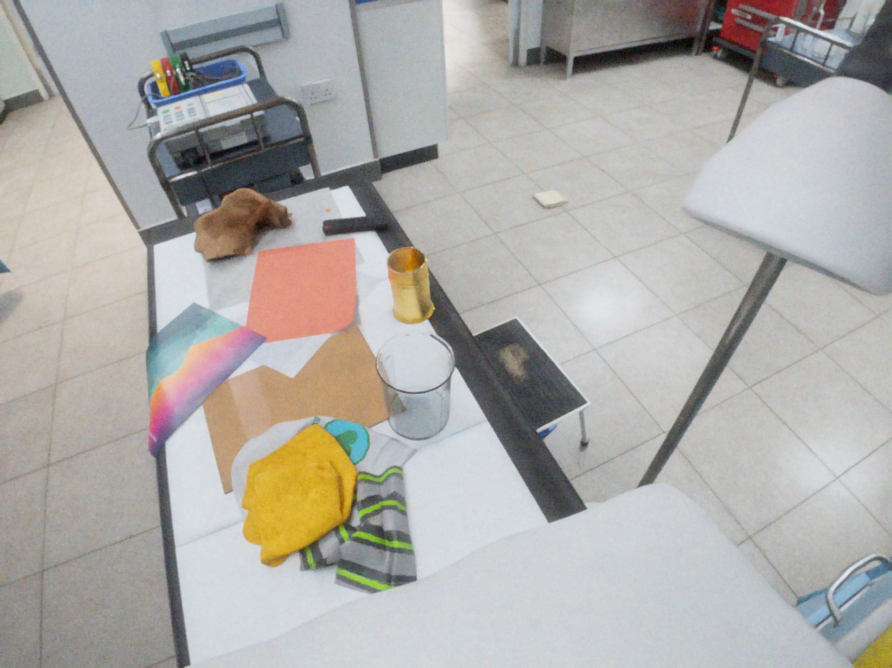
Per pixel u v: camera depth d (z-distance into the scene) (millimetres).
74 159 3130
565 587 380
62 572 1354
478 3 4934
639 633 325
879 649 451
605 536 423
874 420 1556
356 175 1267
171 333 926
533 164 2698
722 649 310
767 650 309
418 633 363
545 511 671
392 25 2169
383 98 2397
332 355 866
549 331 1892
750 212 174
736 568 380
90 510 1485
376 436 750
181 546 657
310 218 1148
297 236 1102
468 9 4793
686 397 1665
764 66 1857
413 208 2468
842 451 1493
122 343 1961
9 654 1197
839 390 1645
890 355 1731
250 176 1506
